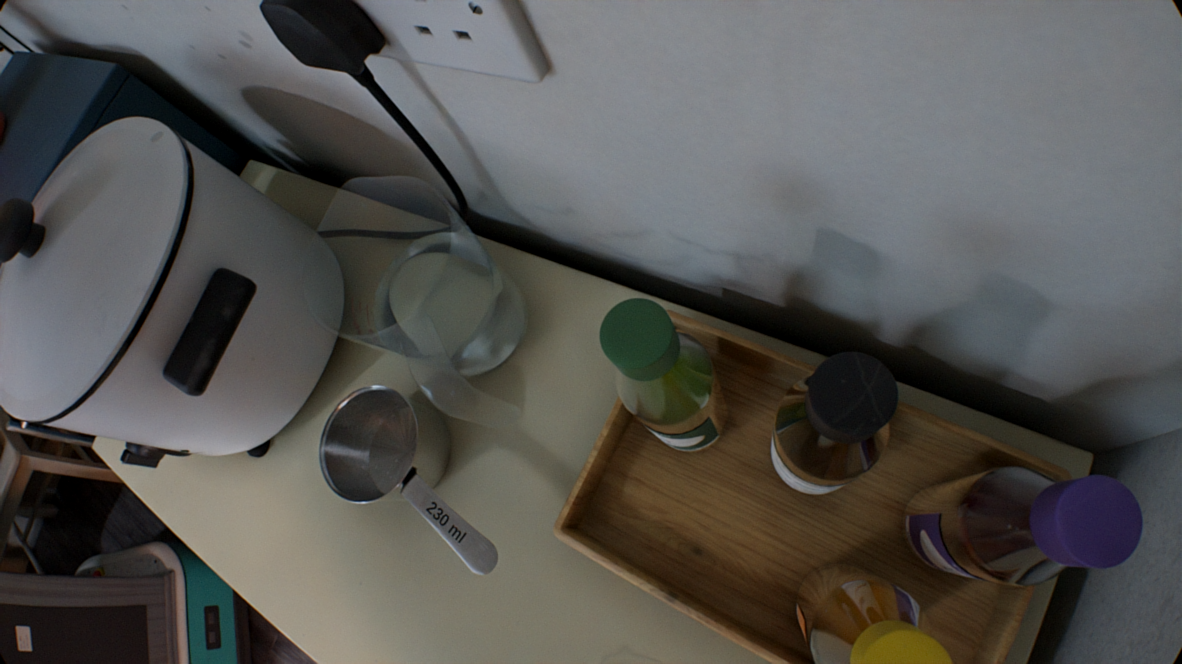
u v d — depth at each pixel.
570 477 0.389
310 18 0.230
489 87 0.283
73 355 0.306
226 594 1.300
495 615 0.373
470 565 0.337
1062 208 0.178
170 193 0.330
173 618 1.155
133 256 0.316
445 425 0.425
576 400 0.405
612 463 0.376
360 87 0.351
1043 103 0.146
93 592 1.010
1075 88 0.136
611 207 0.355
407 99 0.338
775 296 0.371
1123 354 0.236
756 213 0.283
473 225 0.538
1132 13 0.107
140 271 0.314
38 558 1.689
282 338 0.410
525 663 0.358
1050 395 0.313
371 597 0.402
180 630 1.154
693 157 0.261
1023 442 0.317
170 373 0.330
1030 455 0.286
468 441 0.419
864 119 0.189
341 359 0.476
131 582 1.100
